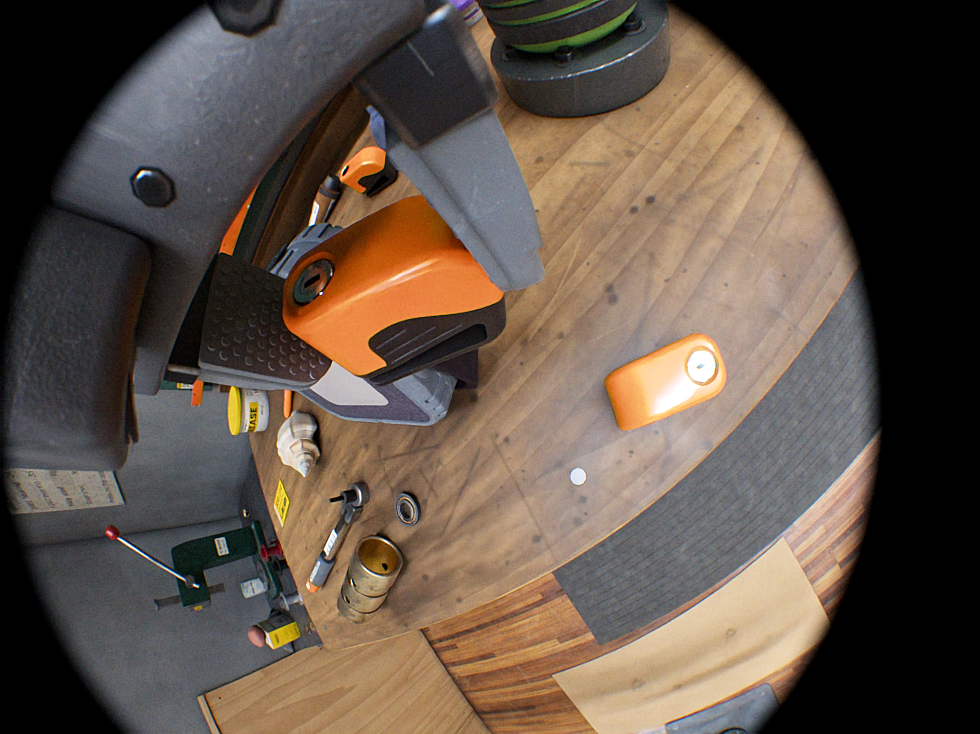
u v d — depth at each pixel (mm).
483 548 231
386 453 306
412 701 1080
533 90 159
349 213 371
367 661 1132
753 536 547
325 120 349
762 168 85
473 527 238
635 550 819
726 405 123
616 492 168
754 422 578
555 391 198
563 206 187
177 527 952
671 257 141
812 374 434
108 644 436
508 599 1128
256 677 768
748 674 438
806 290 81
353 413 251
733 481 617
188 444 719
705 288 128
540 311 204
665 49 91
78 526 519
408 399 182
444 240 64
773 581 468
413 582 282
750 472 580
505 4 96
